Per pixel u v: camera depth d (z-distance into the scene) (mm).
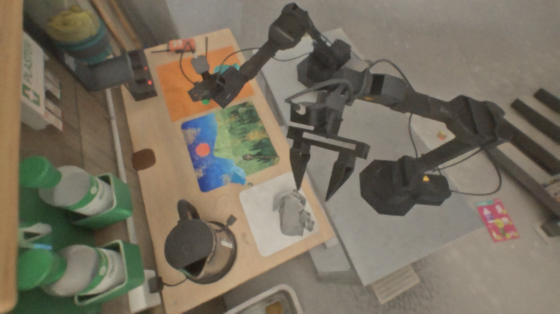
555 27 2810
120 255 464
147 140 967
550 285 1605
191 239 601
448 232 840
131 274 454
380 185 828
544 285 1604
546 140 1914
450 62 2494
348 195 885
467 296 1559
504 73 2452
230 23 2635
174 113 1028
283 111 1040
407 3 2910
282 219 800
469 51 2577
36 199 421
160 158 935
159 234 813
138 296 579
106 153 737
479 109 516
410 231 836
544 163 1907
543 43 2678
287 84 1107
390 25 2718
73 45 640
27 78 463
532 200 1863
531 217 1804
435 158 665
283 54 1190
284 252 803
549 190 1646
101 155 704
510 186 1908
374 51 2524
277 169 933
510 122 2028
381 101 458
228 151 955
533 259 1673
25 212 391
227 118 1023
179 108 1040
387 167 851
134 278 459
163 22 2034
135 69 1098
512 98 2310
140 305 572
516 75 2446
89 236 516
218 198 874
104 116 819
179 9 2707
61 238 442
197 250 592
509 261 1662
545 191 1695
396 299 1537
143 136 975
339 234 824
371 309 1508
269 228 830
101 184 485
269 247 803
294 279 1565
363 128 1016
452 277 1605
